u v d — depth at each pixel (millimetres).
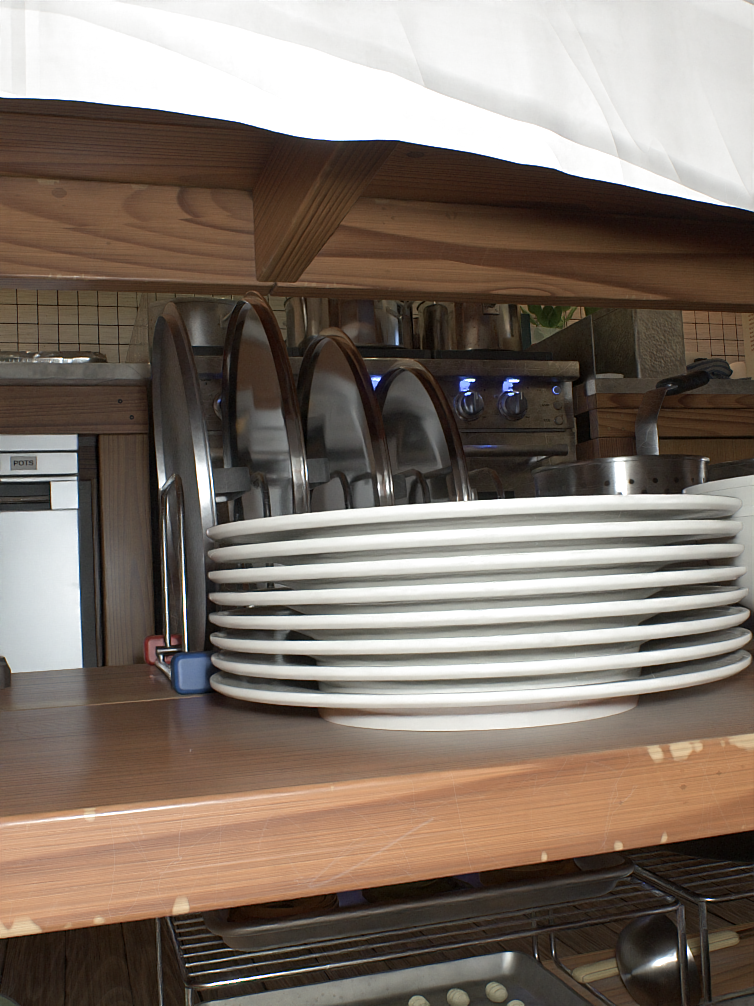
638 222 1025
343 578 422
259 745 429
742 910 1459
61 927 316
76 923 317
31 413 1798
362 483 777
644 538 427
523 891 726
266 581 441
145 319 1872
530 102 325
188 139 800
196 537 804
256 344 790
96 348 2673
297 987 904
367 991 917
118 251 870
